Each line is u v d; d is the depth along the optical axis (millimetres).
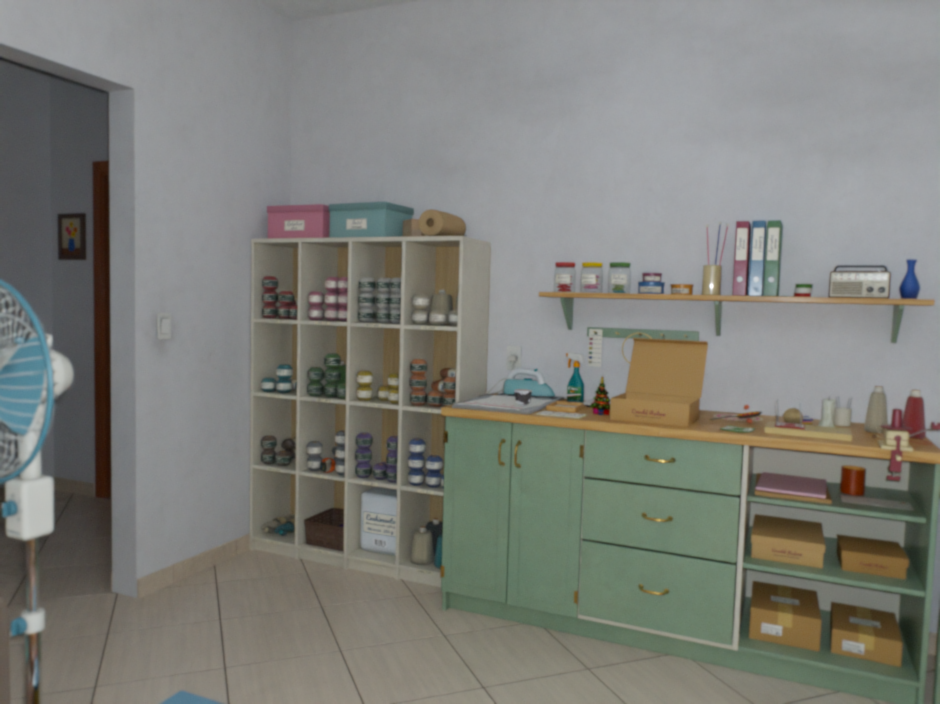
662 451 2725
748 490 2793
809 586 3037
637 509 2775
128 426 3168
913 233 2838
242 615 3059
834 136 2931
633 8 3224
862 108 2885
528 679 2603
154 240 3187
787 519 2920
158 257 3212
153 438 3241
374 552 3653
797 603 2774
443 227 3321
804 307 3008
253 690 2477
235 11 3563
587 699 2479
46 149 4764
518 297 3515
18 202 4611
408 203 3731
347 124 3854
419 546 3487
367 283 3507
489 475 3017
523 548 2973
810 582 3035
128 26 3006
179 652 2727
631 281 3291
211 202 3486
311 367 3682
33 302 4739
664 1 3169
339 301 3577
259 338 3813
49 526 1608
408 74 3692
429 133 3662
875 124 2870
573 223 3386
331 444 3954
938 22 2768
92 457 4780
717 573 2668
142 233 3127
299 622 3008
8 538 3930
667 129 3192
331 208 3578
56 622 2946
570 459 2871
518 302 3517
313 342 3754
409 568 3465
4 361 1544
